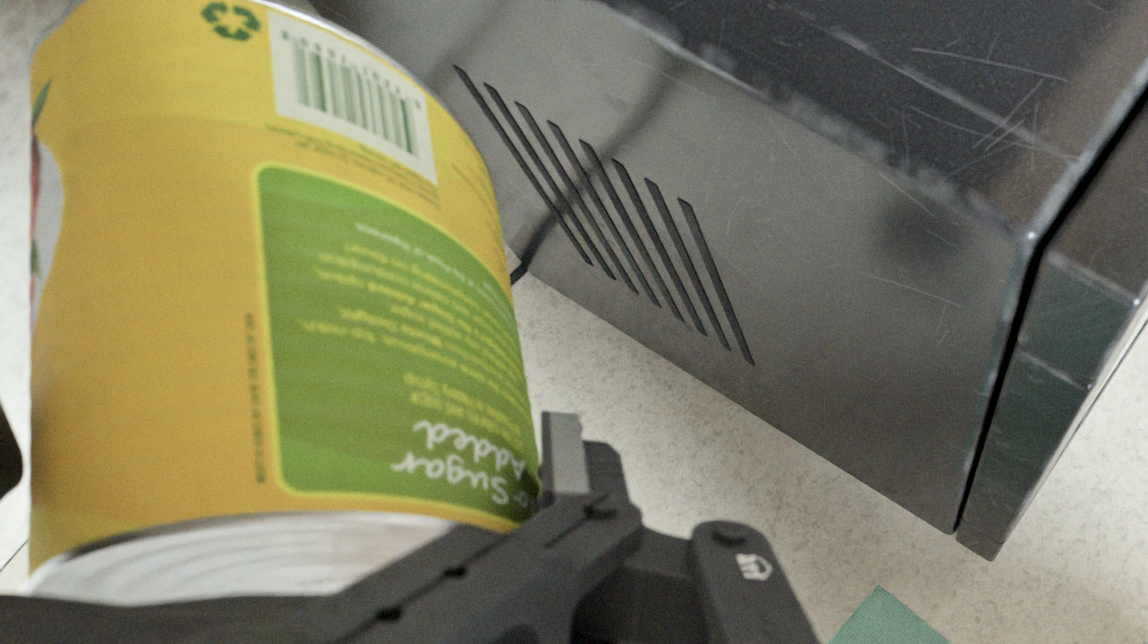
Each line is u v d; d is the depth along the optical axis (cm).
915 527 45.8
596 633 10.5
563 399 48.1
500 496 12.4
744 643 8.3
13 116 28.7
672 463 47.1
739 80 18.2
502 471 12.7
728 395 45.2
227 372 10.0
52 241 10.6
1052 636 44.4
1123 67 17.7
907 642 44.5
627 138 24.1
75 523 9.4
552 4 19.9
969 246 18.5
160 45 11.1
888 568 45.4
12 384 33.2
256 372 10.2
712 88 19.0
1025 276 18.6
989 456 29.6
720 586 9.2
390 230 12.1
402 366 11.5
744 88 18.3
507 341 14.3
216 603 6.9
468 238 13.8
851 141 17.8
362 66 12.8
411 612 6.5
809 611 45.1
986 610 44.8
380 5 26.2
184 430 9.7
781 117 18.4
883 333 25.5
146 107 10.8
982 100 17.6
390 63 13.3
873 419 33.8
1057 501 45.8
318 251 11.1
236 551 10.3
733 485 46.7
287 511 9.8
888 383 29.1
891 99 17.7
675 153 23.1
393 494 10.7
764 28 18.2
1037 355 21.3
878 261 21.6
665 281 33.9
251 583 11.3
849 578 45.4
